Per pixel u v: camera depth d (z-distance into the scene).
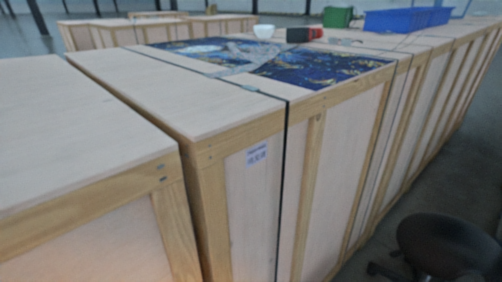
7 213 0.289
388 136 1.244
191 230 0.514
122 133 0.443
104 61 0.973
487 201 2.300
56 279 0.379
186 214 0.488
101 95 0.622
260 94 0.617
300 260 1.037
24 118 0.503
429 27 1.934
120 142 0.414
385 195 1.858
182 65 0.900
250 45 1.272
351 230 1.437
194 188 0.515
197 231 0.603
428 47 1.180
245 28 5.853
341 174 1.052
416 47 1.185
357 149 1.073
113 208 0.375
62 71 0.838
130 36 4.182
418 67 1.212
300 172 0.791
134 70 0.843
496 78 5.729
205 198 0.506
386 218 2.129
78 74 0.803
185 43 1.354
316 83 0.690
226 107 0.544
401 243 1.293
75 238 0.375
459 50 1.740
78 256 0.389
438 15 1.951
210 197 0.515
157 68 0.864
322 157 0.862
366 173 1.228
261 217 0.729
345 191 1.173
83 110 0.537
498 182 2.534
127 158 0.372
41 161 0.367
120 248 0.436
